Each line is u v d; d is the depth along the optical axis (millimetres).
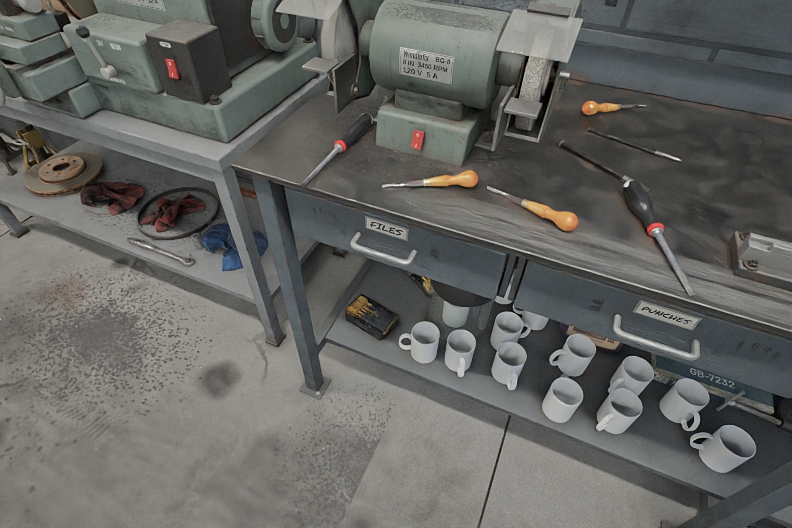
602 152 913
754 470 1140
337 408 1475
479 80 763
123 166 2022
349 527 1237
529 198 807
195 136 1127
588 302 767
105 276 1864
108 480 1314
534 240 731
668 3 983
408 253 875
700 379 1272
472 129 850
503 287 860
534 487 1313
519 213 777
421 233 823
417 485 1313
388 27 788
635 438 1194
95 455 1363
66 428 1420
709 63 1005
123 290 1811
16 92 1073
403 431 1424
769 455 1166
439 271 872
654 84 1075
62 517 1247
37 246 1982
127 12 1083
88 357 1598
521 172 862
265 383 1535
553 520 1253
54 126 1286
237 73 1142
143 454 1367
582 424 1219
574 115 1017
